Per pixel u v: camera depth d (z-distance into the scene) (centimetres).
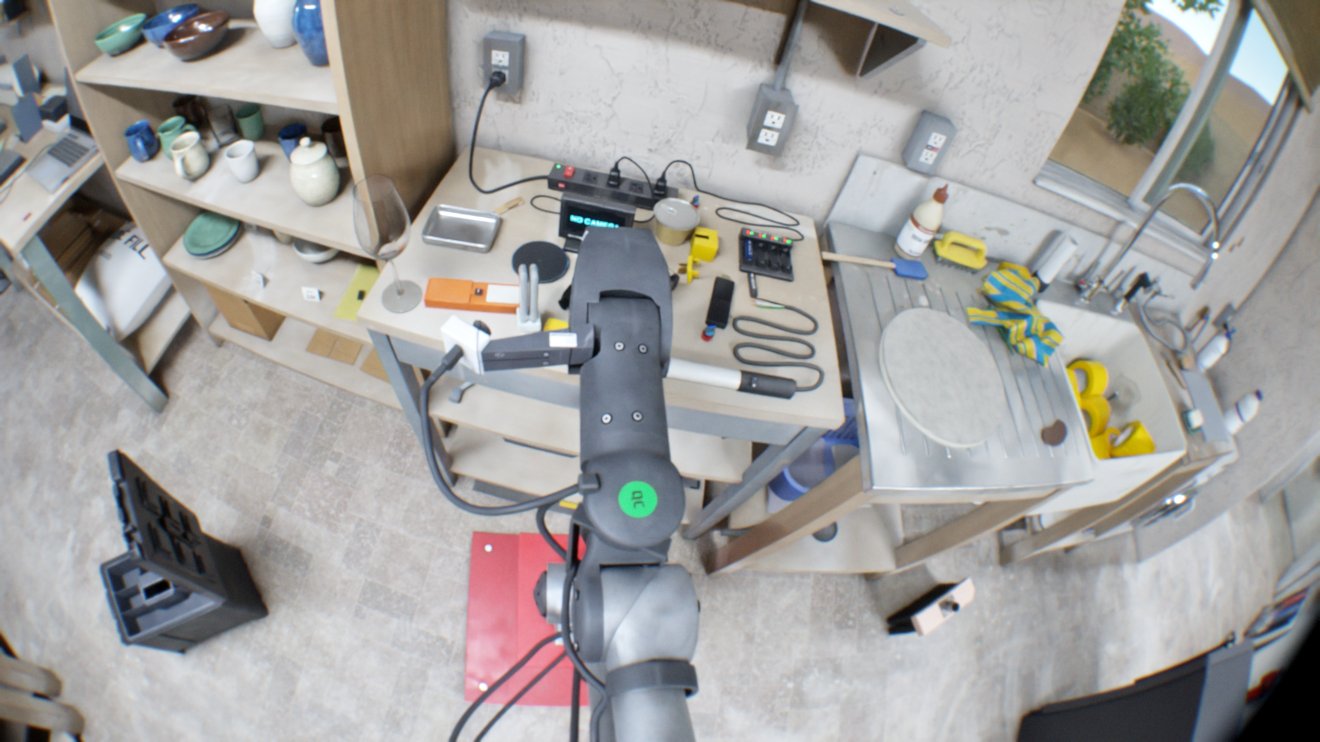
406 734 74.1
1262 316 70.9
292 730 64.0
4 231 61.8
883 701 86.4
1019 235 96.5
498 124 106.1
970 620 102.8
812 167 99.4
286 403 140.6
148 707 46.1
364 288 123.2
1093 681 64.5
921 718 78.8
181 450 115.9
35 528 65.4
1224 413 77.4
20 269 124.2
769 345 78.3
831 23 78.7
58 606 51.2
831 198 103.5
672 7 83.0
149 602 60.2
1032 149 83.2
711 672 98.6
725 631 108.3
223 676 68.1
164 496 69.5
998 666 86.3
